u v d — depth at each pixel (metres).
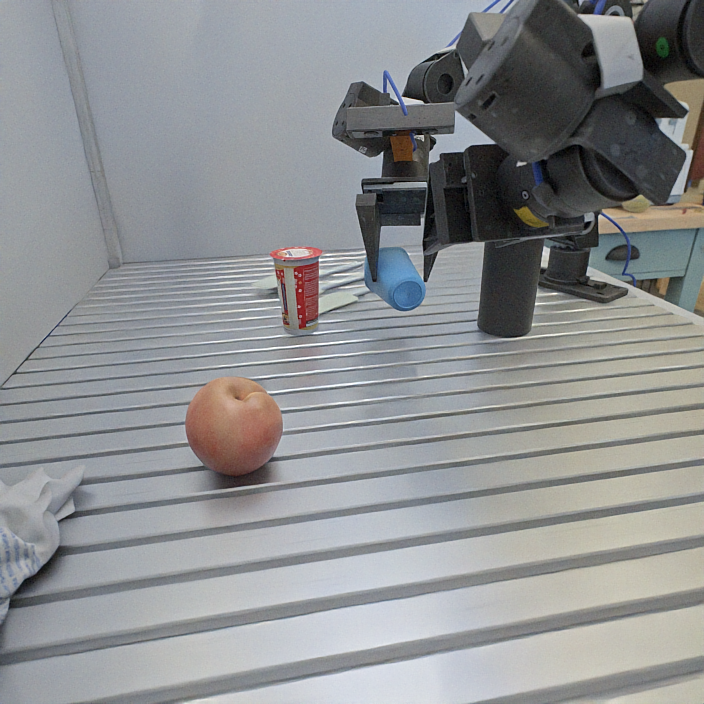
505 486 0.418
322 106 1.020
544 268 0.917
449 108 0.566
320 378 0.592
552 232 0.414
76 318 0.785
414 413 0.519
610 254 1.390
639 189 0.314
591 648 0.290
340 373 0.602
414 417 0.517
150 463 0.453
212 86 0.972
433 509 0.393
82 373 0.615
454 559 0.349
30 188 0.715
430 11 0.984
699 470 0.429
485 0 0.992
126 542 0.374
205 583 0.335
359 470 0.438
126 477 0.442
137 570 0.346
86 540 0.371
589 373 0.590
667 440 0.469
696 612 0.309
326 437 0.484
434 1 0.978
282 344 0.681
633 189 0.315
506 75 0.280
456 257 1.068
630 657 0.285
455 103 0.320
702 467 0.433
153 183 1.025
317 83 1.002
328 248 1.144
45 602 0.335
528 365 0.613
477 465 0.441
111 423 0.513
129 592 0.330
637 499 0.399
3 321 0.609
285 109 1.011
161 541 0.380
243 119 1.005
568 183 0.327
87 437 0.491
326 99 1.016
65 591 0.334
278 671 0.285
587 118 0.299
